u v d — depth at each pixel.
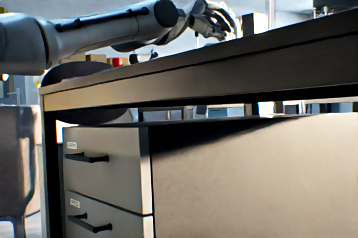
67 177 1.073
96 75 0.806
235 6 8.809
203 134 0.827
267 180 0.907
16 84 6.633
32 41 0.598
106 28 0.686
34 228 2.828
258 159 0.896
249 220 0.881
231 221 0.858
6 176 1.788
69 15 7.066
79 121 1.841
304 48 0.410
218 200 0.843
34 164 1.860
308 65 0.407
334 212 1.010
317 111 8.932
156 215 0.773
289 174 0.940
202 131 0.826
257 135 0.896
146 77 0.659
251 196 0.885
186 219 0.805
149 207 0.767
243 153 0.876
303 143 0.963
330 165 1.006
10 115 1.787
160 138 0.780
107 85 0.776
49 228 1.096
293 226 0.943
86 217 0.975
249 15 2.660
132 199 0.790
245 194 0.877
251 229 0.883
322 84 0.395
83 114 1.845
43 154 1.109
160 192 0.778
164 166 0.783
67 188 1.078
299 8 9.295
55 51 0.622
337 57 0.380
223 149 0.851
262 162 0.901
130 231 0.802
